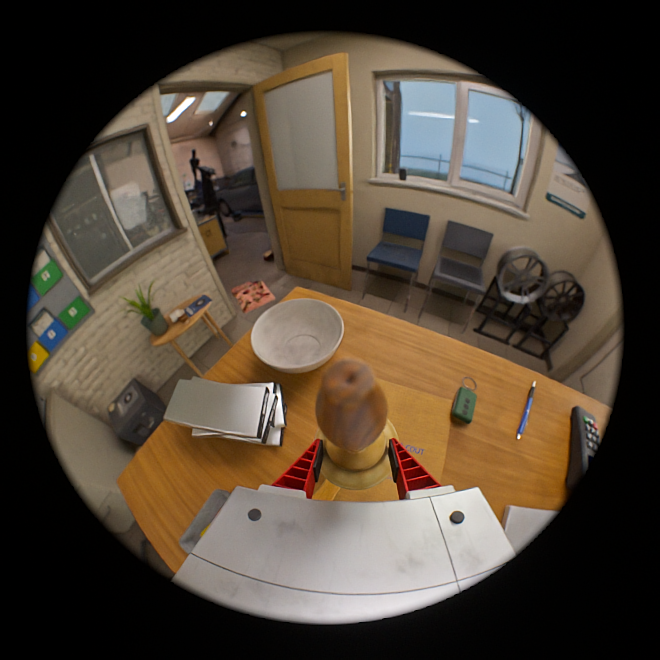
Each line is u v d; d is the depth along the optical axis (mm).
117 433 744
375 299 1907
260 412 203
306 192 1458
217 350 1578
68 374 599
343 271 1876
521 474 156
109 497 416
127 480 172
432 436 226
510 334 1297
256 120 1119
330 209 1488
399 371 308
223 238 2869
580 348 764
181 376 1396
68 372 598
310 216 1633
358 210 1771
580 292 753
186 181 6280
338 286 2052
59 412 444
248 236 3608
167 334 1053
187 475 200
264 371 326
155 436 236
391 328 376
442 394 271
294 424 260
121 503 474
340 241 1653
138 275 943
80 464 373
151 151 657
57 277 447
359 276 2215
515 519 109
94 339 758
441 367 305
